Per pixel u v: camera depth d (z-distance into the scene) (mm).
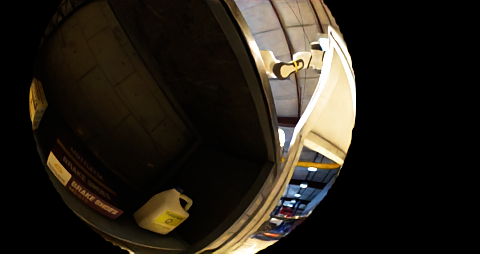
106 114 762
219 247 164
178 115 1090
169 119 1044
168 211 403
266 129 474
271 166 557
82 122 652
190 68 624
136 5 542
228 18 302
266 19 3249
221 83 552
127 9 613
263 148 630
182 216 435
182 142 1119
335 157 196
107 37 725
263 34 3645
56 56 474
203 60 533
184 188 810
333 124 220
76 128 619
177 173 964
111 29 735
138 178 884
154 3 467
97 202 225
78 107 634
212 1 291
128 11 621
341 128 184
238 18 294
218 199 628
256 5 3128
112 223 215
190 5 382
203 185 768
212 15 364
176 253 357
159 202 421
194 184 806
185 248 305
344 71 124
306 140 311
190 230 492
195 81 666
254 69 365
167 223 392
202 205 636
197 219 555
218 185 716
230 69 471
